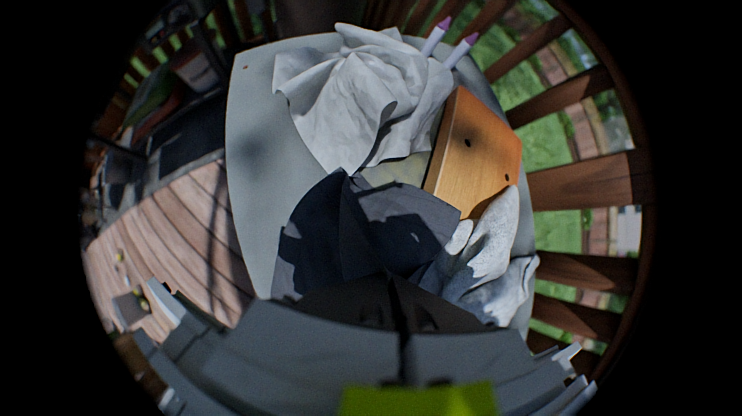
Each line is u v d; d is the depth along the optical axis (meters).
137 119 0.277
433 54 0.225
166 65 0.263
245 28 0.548
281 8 0.313
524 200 0.248
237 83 0.157
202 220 0.686
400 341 0.051
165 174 0.610
